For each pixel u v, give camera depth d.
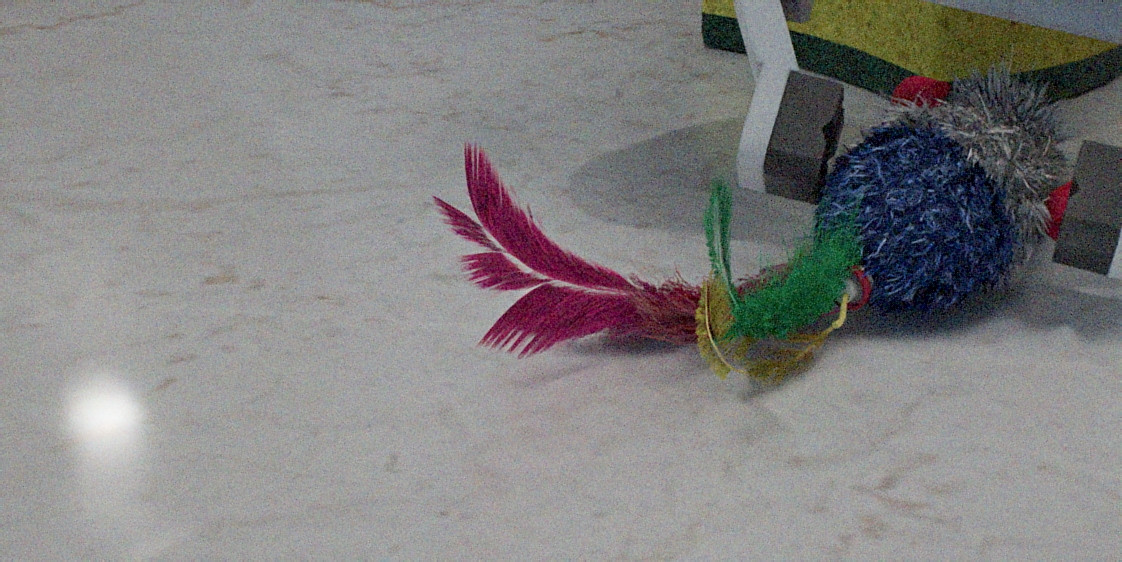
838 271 0.345
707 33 0.520
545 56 0.512
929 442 0.315
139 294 0.363
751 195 0.419
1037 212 0.354
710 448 0.312
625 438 0.314
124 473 0.300
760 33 0.360
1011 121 0.367
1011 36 0.467
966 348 0.349
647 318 0.340
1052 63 0.476
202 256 0.381
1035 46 0.472
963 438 0.317
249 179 0.421
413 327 0.352
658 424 0.319
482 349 0.344
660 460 0.308
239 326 0.351
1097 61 0.488
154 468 0.302
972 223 0.347
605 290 0.337
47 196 0.409
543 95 0.481
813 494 0.299
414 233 0.394
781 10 0.360
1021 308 0.366
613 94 0.483
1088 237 0.343
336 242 0.389
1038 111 0.370
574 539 0.285
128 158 0.432
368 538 0.284
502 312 0.359
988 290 0.360
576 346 0.346
